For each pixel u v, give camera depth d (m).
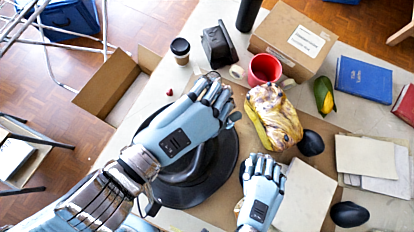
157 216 0.569
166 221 0.567
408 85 0.744
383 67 0.780
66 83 1.455
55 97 1.418
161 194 0.578
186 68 0.716
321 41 0.672
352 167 0.630
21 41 0.747
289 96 0.713
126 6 1.695
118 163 0.254
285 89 0.713
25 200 1.215
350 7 1.878
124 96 1.276
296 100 0.710
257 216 0.416
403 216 0.618
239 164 0.629
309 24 0.690
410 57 1.755
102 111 1.168
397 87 0.757
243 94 0.701
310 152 0.621
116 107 1.251
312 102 0.712
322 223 0.558
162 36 1.632
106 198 0.235
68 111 1.396
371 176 0.626
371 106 0.725
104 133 1.369
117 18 1.652
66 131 1.354
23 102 1.391
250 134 0.660
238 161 0.631
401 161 0.649
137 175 0.260
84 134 1.357
